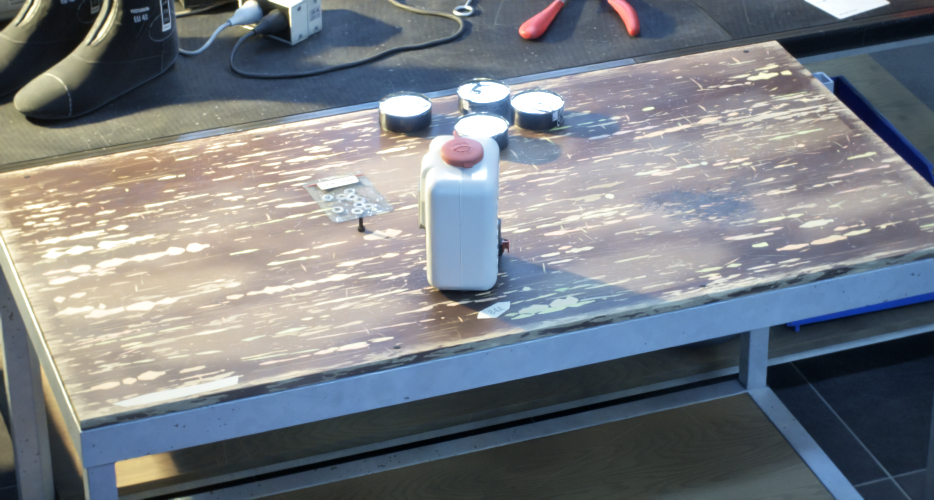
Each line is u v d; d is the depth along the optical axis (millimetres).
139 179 3597
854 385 4592
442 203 3241
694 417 4163
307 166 3627
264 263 3396
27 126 3760
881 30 4064
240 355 3202
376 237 3453
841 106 3780
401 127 3702
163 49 3881
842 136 3699
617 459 4062
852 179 3587
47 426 4165
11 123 3768
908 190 3559
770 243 3435
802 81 3852
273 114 3788
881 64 5712
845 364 4652
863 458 4396
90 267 3388
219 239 3451
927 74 5669
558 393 4244
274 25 3965
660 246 3429
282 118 3778
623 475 4024
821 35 4028
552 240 3445
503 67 3919
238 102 3822
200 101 3826
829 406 4537
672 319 3319
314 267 3386
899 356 4674
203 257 3410
